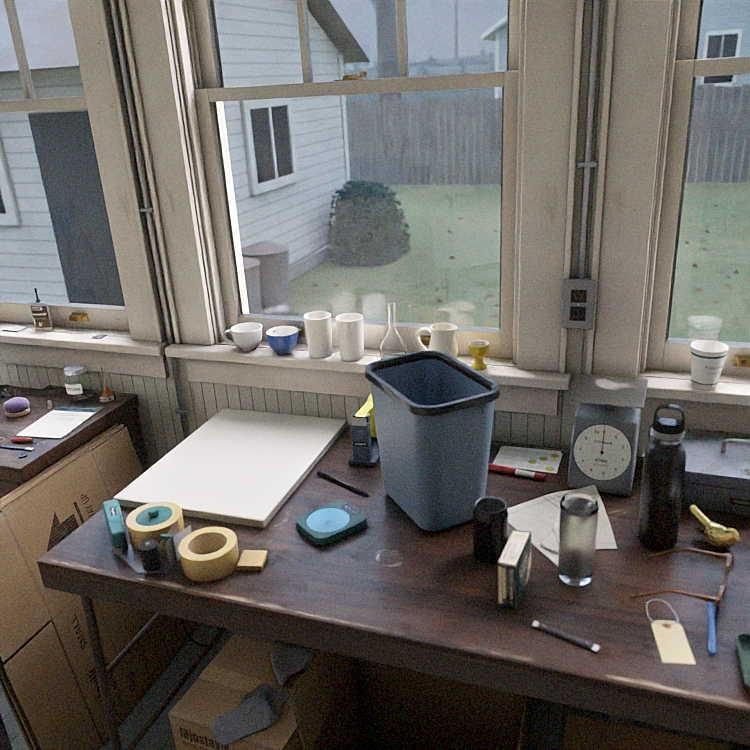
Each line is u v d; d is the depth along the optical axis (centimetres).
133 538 146.7
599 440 157.9
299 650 187.7
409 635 121.7
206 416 221.1
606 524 147.7
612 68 147.8
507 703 168.4
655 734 156.1
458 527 150.0
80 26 184.3
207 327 206.1
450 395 159.3
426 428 136.7
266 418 199.9
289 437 188.3
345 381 197.6
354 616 126.8
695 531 142.0
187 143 188.6
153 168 192.6
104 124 192.6
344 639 126.0
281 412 211.0
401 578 135.7
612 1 142.5
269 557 143.9
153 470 175.8
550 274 167.7
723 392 160.4
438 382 162.5
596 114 153.6
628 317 165.4
